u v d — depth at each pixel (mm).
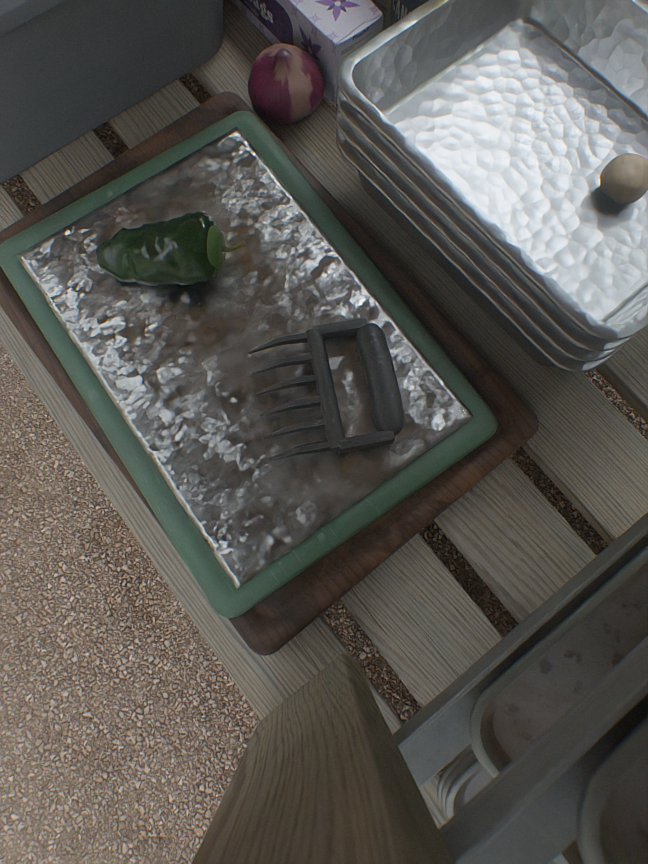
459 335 536
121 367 514
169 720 680
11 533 734
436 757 336
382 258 556
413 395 508
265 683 490
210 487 487
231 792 301
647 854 201
